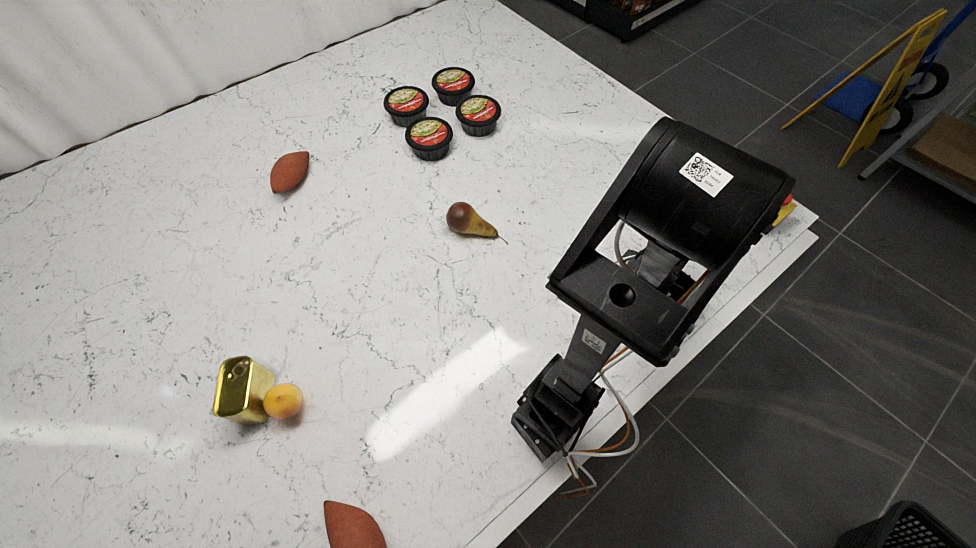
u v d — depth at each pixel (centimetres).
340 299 83.0
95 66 95.6
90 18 90.3
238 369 67.7
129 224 92.1
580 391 45.3
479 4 138.3
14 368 75.6
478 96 106.8
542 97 114.5
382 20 131.0
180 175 99.4
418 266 86.9
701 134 24.5
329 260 87.6
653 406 144.5
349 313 81.5
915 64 177.2
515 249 89.2
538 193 97.1
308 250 88.8
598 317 25.8
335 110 111.4
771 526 126.6
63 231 91.0
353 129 107.7
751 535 125.4
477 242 90.1
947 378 149.9
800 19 267.3
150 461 68.0
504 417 71.7
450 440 69.8
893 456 136.7
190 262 87.2
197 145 104.5
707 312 81.9
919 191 194.5
